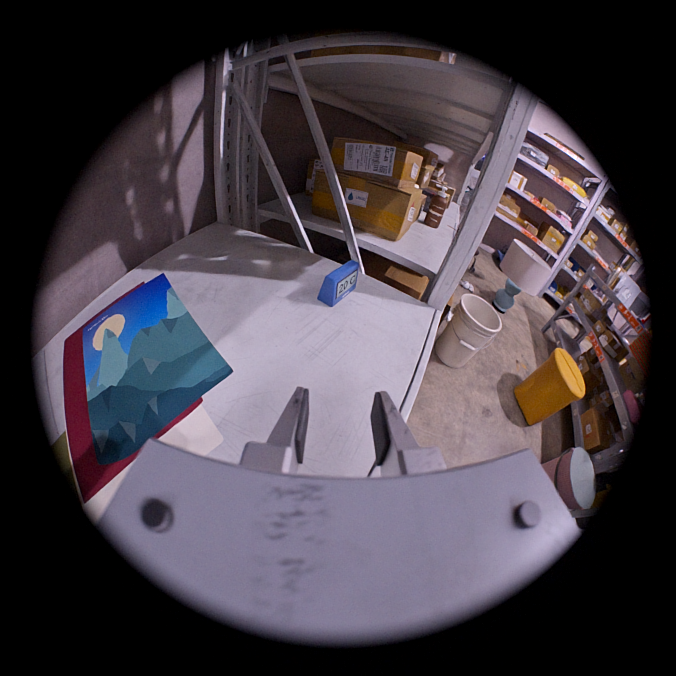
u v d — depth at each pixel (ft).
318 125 0.972
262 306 0.987
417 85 0.844
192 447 0.539
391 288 1.236
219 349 0.801
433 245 1.846
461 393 3.456
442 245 1.911
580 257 5.866
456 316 3.315
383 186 1.387
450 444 2.824
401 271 3.112
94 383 0.521
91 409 0.441
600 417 2.165
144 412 0.544
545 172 4.079
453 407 3.256
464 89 0.645
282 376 0.781
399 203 1.421
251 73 0.728
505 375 3.896
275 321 0.941
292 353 0.852
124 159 0.565
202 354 0.767
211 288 1.016
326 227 1.671
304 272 1.202
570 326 6.731
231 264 1.170
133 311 0.815
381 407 0.270
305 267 1.236
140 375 0.627
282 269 1.194
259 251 1.294
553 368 2.643
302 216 1.777
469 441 2.872
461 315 3.183
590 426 2.183
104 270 0.841
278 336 0.893
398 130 3.240
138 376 0.621
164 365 0.689
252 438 0.617
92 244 0.670
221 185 1.299
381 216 1.560
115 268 0.926
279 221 2.461
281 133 1.538
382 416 0.255
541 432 3.023
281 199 1.336
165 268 1.081
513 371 4.016
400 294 1.214
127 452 0.424
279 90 1.035
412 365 0.907
